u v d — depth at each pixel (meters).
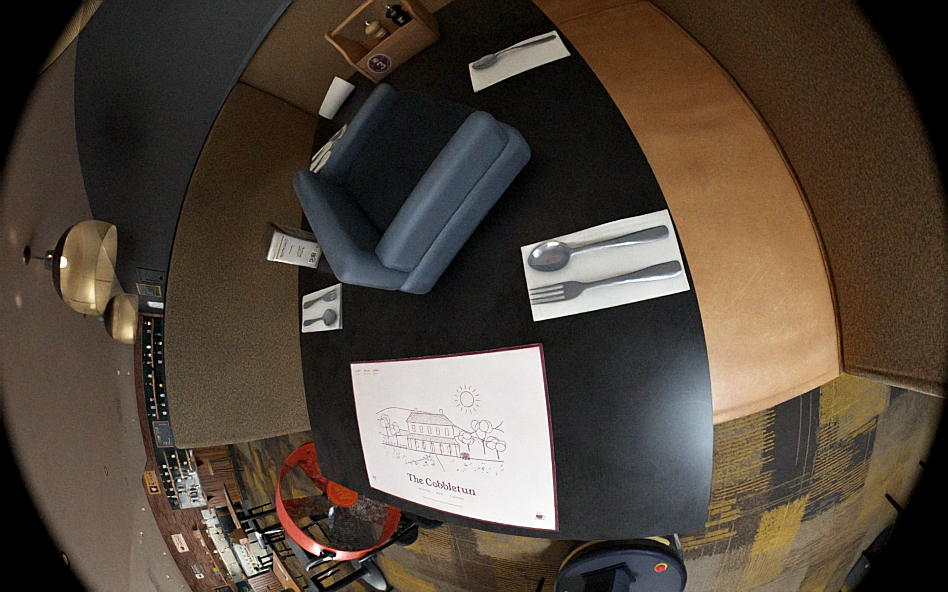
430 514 0.413
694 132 0.481
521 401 0.358
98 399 1.066
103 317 1.187
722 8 0.217
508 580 0.969
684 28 0.435
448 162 0.293
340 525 0.945
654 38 0.512
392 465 0.468
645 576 0.489
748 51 0.247
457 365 0.415
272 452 2.543
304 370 0.670
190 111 0.928
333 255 0.305
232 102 0.870
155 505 2.354
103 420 1.072
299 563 2.398
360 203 0.434
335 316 0.578
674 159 0.514
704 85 0.446
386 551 1.430
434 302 0.452
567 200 0.354
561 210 0.358
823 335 0.271
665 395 0.264
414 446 0.444
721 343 0.435
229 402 0.750
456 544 1.160
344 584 1.263
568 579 0.626
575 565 0.632
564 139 0.362
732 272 0.433
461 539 1.149
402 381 0.470
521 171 0.394
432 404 0.432
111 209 1.075
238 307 0.885
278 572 1.082
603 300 0.316
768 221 0.378
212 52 0.663
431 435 0.427
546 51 0.382
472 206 0.361
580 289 0.324
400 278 0.366
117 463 1.096
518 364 0.366
